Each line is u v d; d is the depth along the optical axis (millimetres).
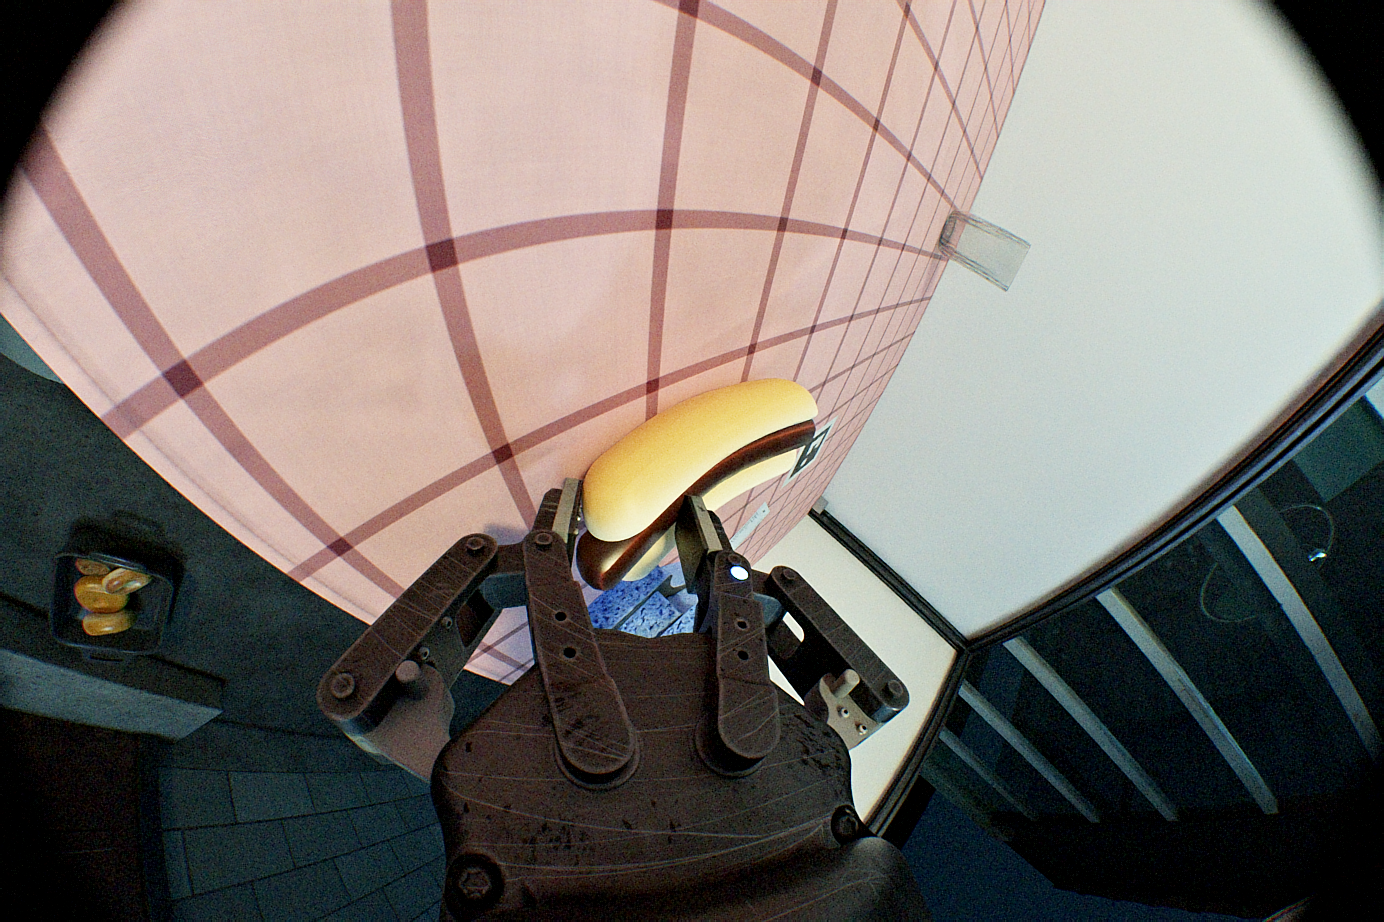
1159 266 139
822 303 195
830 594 708
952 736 928
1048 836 576
